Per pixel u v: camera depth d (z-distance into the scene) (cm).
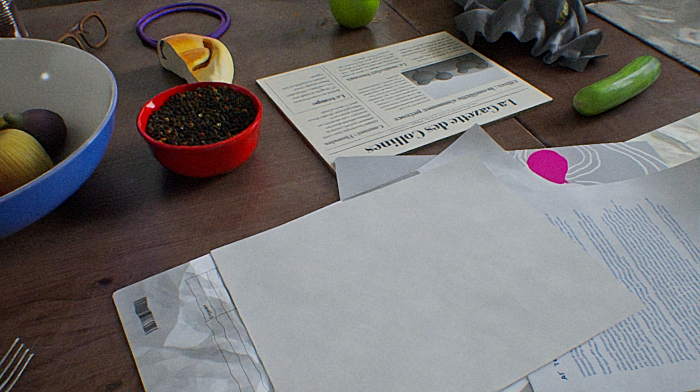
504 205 49.9
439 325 39.9
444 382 36.6
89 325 40.0
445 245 45.9
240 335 39.3
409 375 36.9
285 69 69.2
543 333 39.6
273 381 36.6
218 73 63.2
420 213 49.0
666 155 56.3
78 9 82.4
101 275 43.5
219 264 44.4
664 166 54.8
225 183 52.3
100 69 50.2
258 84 65.8
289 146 56.9
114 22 79.1
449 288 42.5
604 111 62.6
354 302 41.4
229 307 41.2
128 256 45.1
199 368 37.2
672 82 67.8
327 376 36.8
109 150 56.0
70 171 40.2
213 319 40.4
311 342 38.8
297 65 70.0
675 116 62.0
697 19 82.2
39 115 49.0
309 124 59.1
